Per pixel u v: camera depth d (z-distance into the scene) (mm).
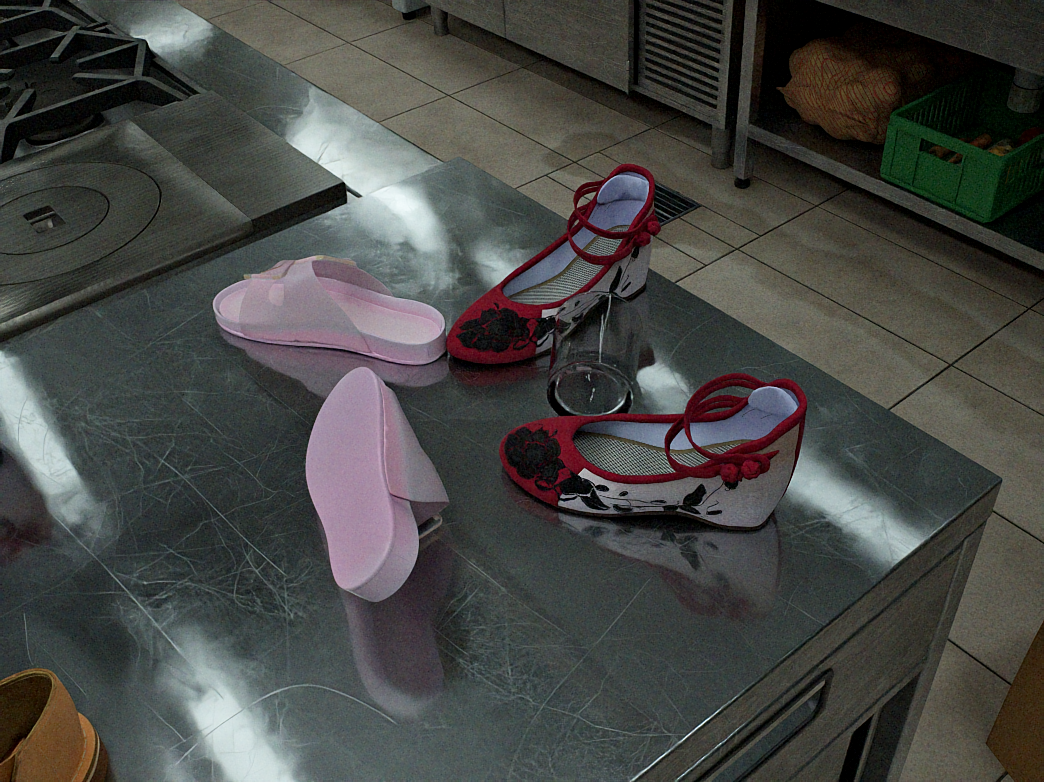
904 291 2538
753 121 2811
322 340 1028
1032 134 2520
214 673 753
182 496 891
